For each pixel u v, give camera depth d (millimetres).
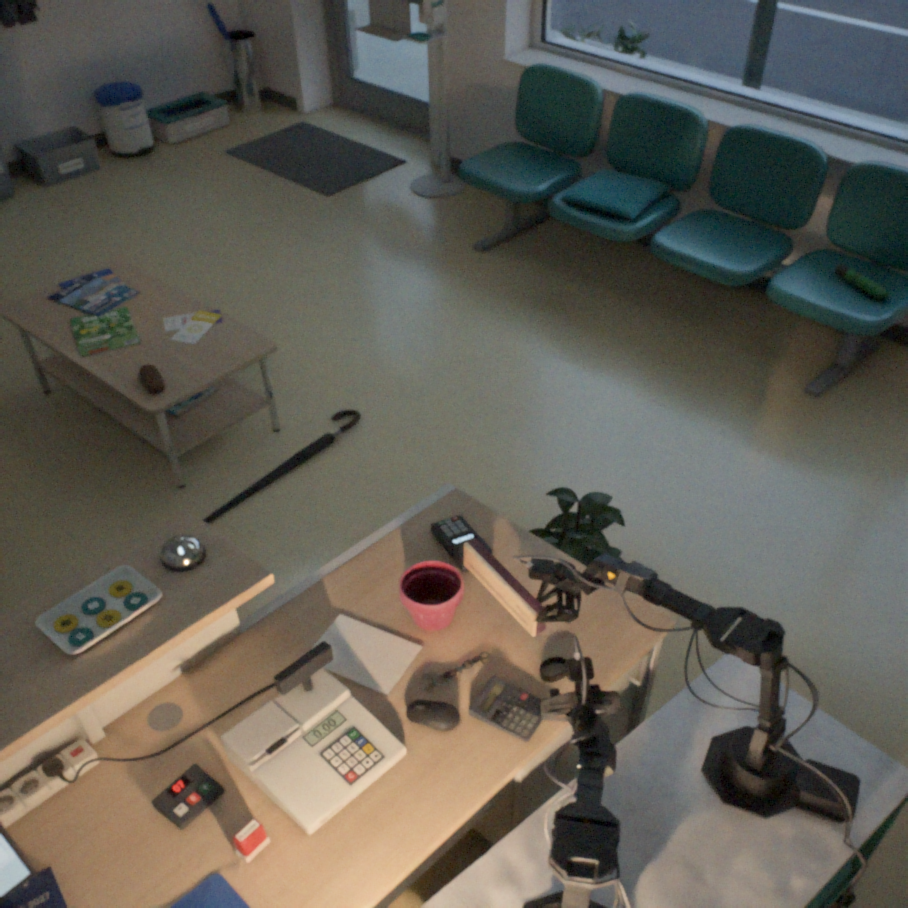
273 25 6098
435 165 5752
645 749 2129
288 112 6378
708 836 1978
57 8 5436
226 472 3761
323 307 4623
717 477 3696
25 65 5466
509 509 3585
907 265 3933
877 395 4054
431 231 5157
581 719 1820
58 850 1871
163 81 6098
